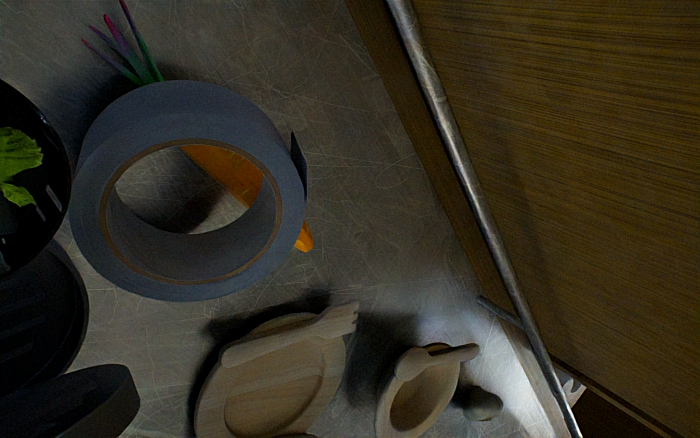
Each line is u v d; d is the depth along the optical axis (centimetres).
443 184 47.6
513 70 32.6
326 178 38.6
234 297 37.4
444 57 36.7
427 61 30.4
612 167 32.9
